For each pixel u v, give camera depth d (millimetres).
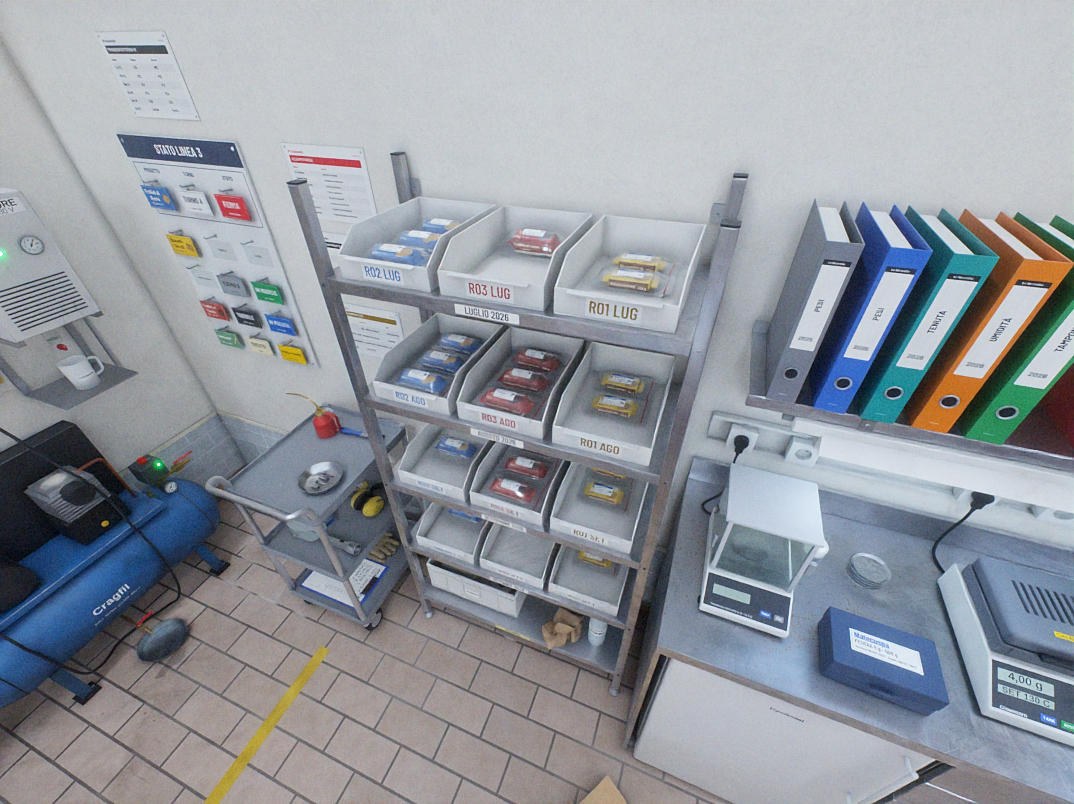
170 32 1283
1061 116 769
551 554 1590
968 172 848
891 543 1300
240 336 1992
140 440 2187
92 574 1794
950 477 855
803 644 1083
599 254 1135
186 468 2419
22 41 1499
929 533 1295
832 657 990
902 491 1269
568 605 1537
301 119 1288
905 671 962
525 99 1047
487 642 1976
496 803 1556
